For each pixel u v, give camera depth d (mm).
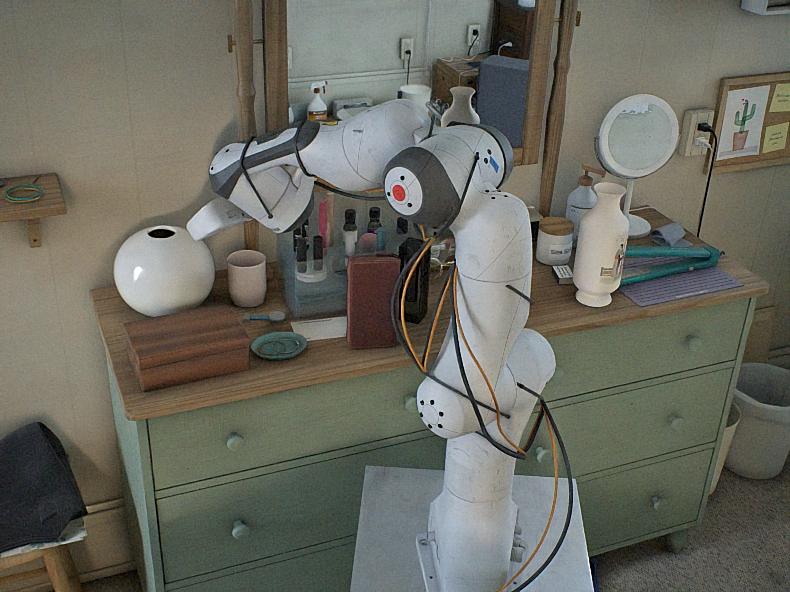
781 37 2512
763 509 2769
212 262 1969
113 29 1874
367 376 1893
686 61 2432
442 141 1350
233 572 1995
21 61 1837
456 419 1393
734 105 2542
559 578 1594
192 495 1864
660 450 2343
